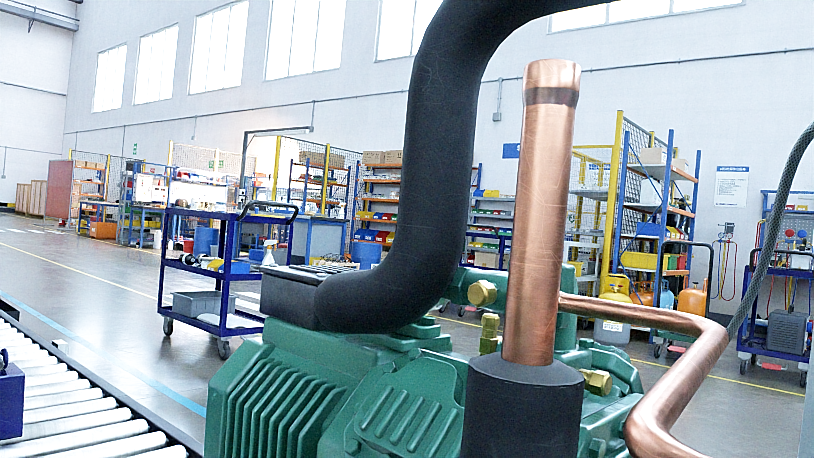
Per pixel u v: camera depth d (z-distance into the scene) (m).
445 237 0.362
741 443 2.537
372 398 0.383
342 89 11.147
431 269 0.365
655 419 0.158
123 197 10.811
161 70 16.548
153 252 9.663
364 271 0.412
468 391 0.232
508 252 8.195
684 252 6.449
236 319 3.585
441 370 0.376
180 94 15.572
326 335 0.527
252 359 0.554
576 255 6.327
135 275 6.478
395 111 10.181
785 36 6.256
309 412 0.469
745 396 3.400
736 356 4.725
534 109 0.226
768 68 6.361
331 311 0.415
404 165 0.375
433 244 0.361
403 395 0.368
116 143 18.338
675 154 6.943
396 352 0.495
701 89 6.836
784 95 6.245
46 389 1.723
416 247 0.363
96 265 7.062
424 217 0.361
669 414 0.168
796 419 2.979
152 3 17.146
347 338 0.519
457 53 0.355
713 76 6.751
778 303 6.194
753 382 3.795
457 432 0.333
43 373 1.904
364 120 10.694
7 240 9.285
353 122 10.890
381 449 0.354
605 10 7.738
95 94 20.031
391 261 0.376
